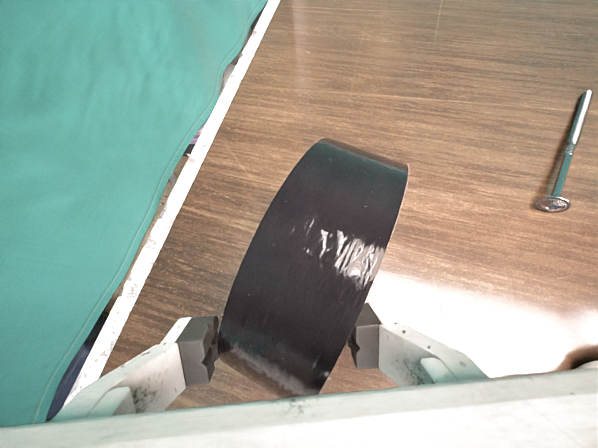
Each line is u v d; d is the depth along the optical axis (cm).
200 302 18.9
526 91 24.3
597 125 22.2
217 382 16.8
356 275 6.3
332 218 6.9
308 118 25.2
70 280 16.2
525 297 17.3
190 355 7.7
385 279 18.5
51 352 16.5
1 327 13.4
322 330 6.4
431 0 31.0
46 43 12.6
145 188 20.9
